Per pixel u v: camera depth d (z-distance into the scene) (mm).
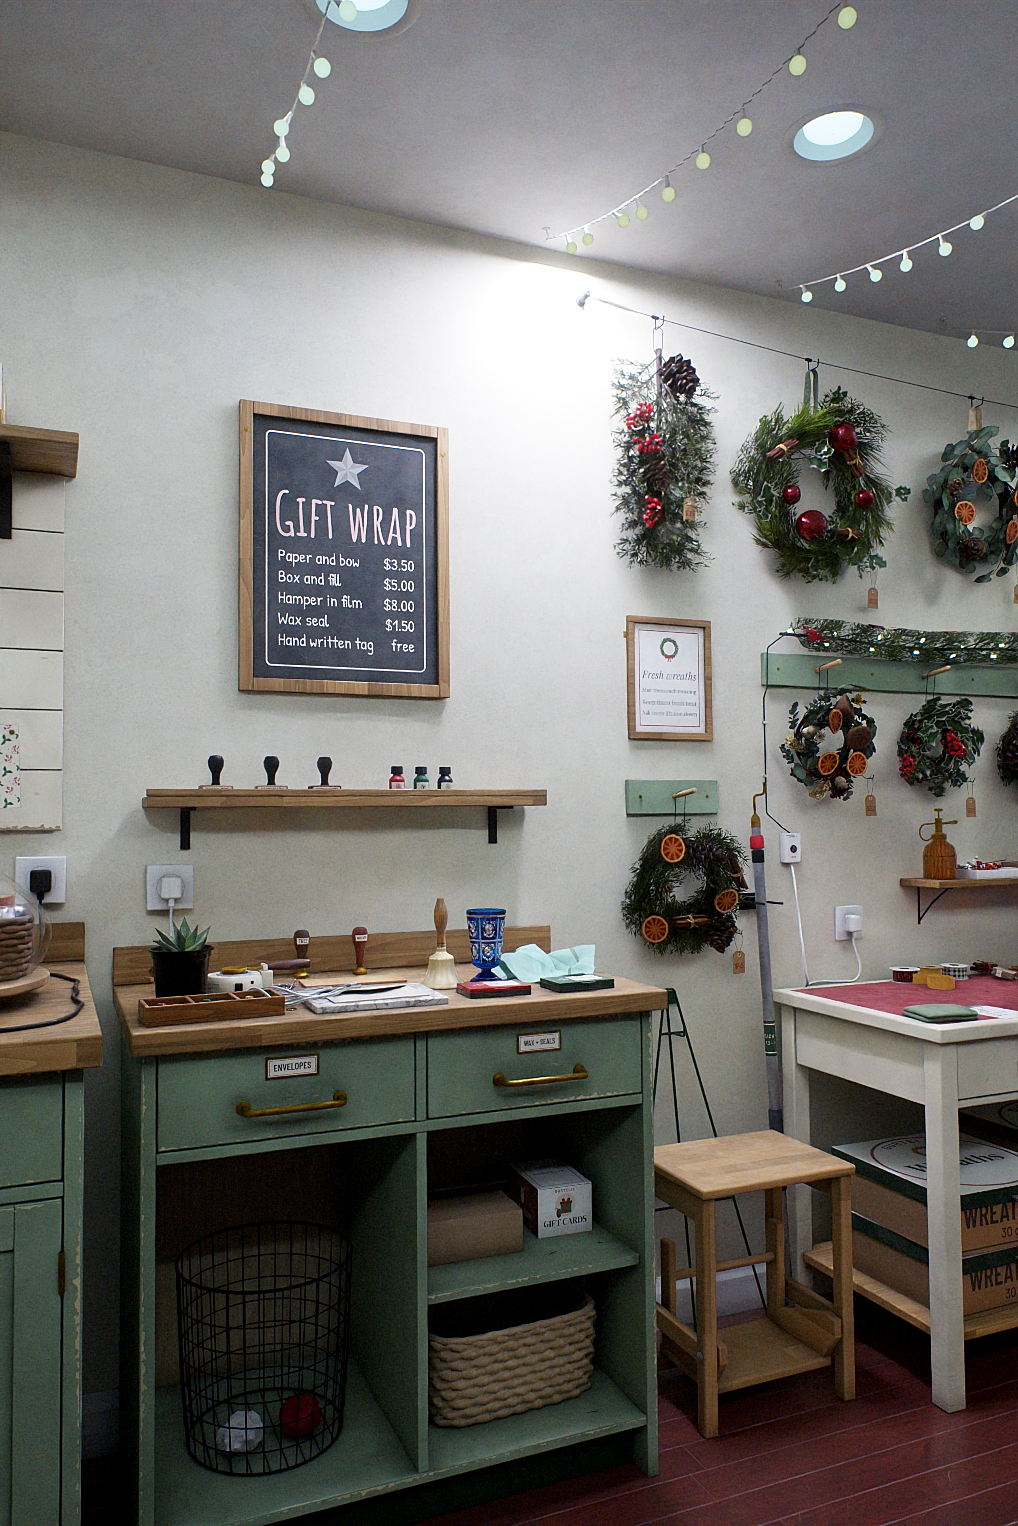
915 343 2845
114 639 2033
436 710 2279
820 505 2700
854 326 2766
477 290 2356
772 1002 2489
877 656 2751
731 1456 1936
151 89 1883
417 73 1848
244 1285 2053
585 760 2412
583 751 2411
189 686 2083
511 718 2346
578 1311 1940
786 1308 2246
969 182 2183
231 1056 1629
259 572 2133
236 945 2078
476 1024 1753
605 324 2478
